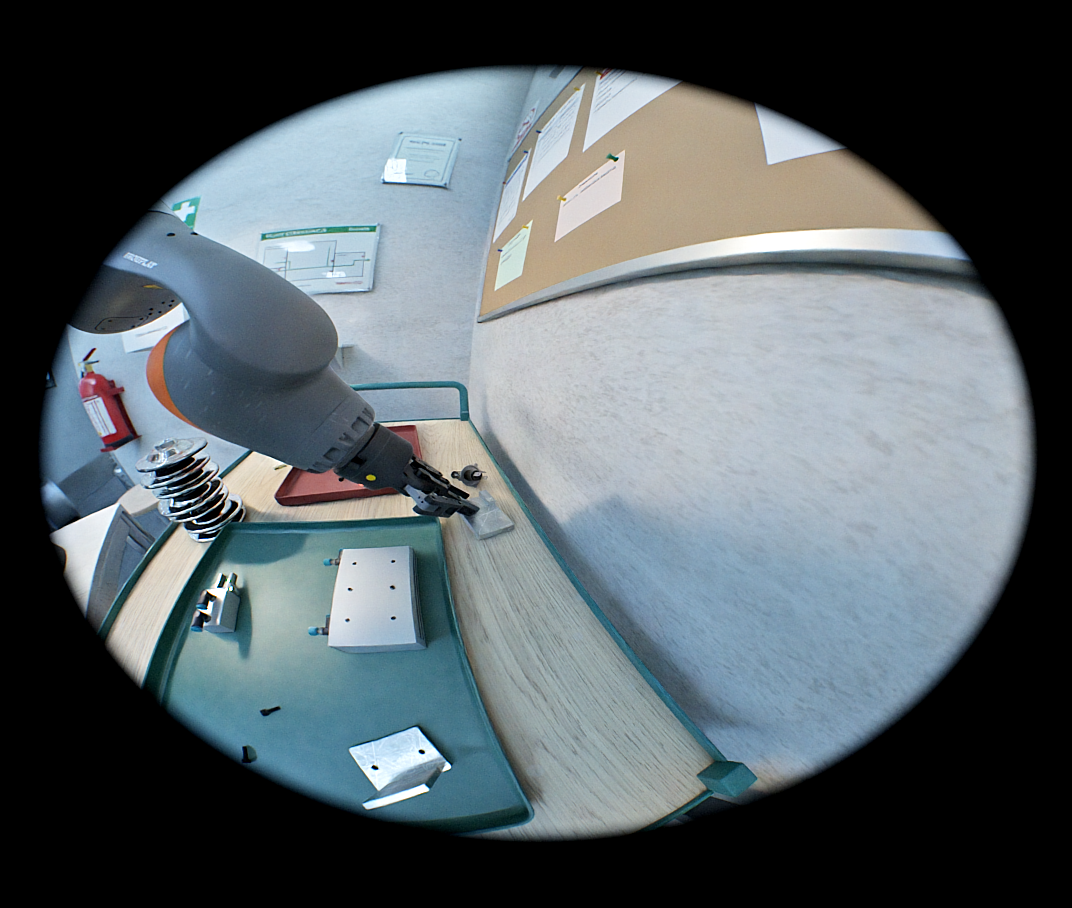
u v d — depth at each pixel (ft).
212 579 0.404
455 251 2.056
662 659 0.588
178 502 0.428
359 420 0.592
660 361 0.588
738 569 0.429
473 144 0.974
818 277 0.198
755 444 0.405
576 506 1.079
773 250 0.214
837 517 0.259
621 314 0.669
